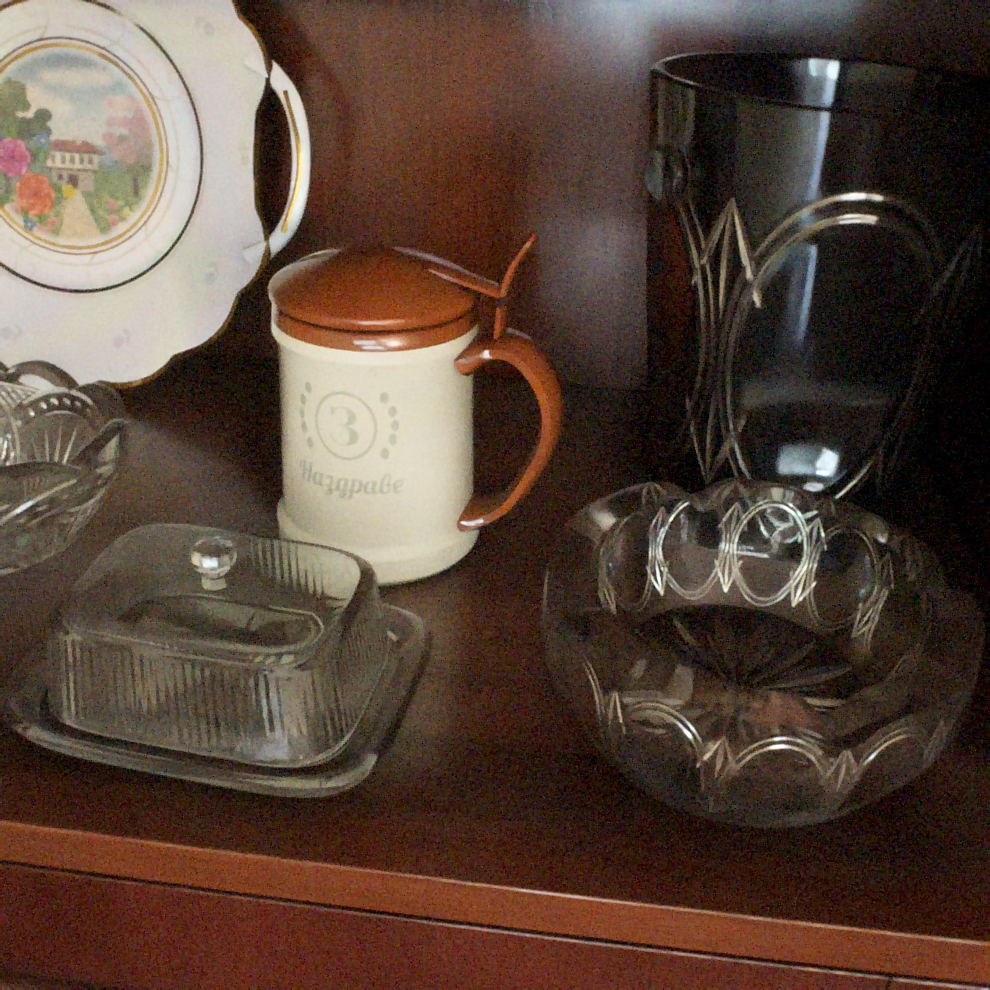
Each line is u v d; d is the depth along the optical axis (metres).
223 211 0.538
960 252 0.524
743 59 0.510
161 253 0.557
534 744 0.348
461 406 0.407
